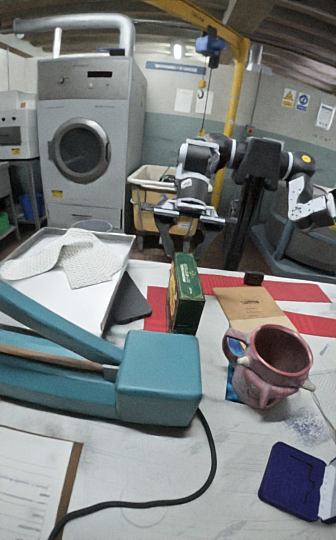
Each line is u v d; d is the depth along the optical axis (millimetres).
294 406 306
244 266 2480
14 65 2120
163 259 2398
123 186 2278
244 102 2585
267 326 313
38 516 161
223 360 375
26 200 2278
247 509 191
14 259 441
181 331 333
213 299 513
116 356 246
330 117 2552
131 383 223
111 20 1897
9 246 2281
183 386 226
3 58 1905
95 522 170
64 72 1647
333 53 2468
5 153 1964
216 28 1757
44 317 218
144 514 183
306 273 2280
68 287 391
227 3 1984
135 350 259
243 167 682
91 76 1678
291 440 262
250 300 517
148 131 2867
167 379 232
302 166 648
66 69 1632
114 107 1844
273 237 2513
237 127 2779
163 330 418
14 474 190
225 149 662
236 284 574
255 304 506
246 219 806
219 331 432
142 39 3468
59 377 251
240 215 801
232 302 504
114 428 262
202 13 1584
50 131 1956
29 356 262
